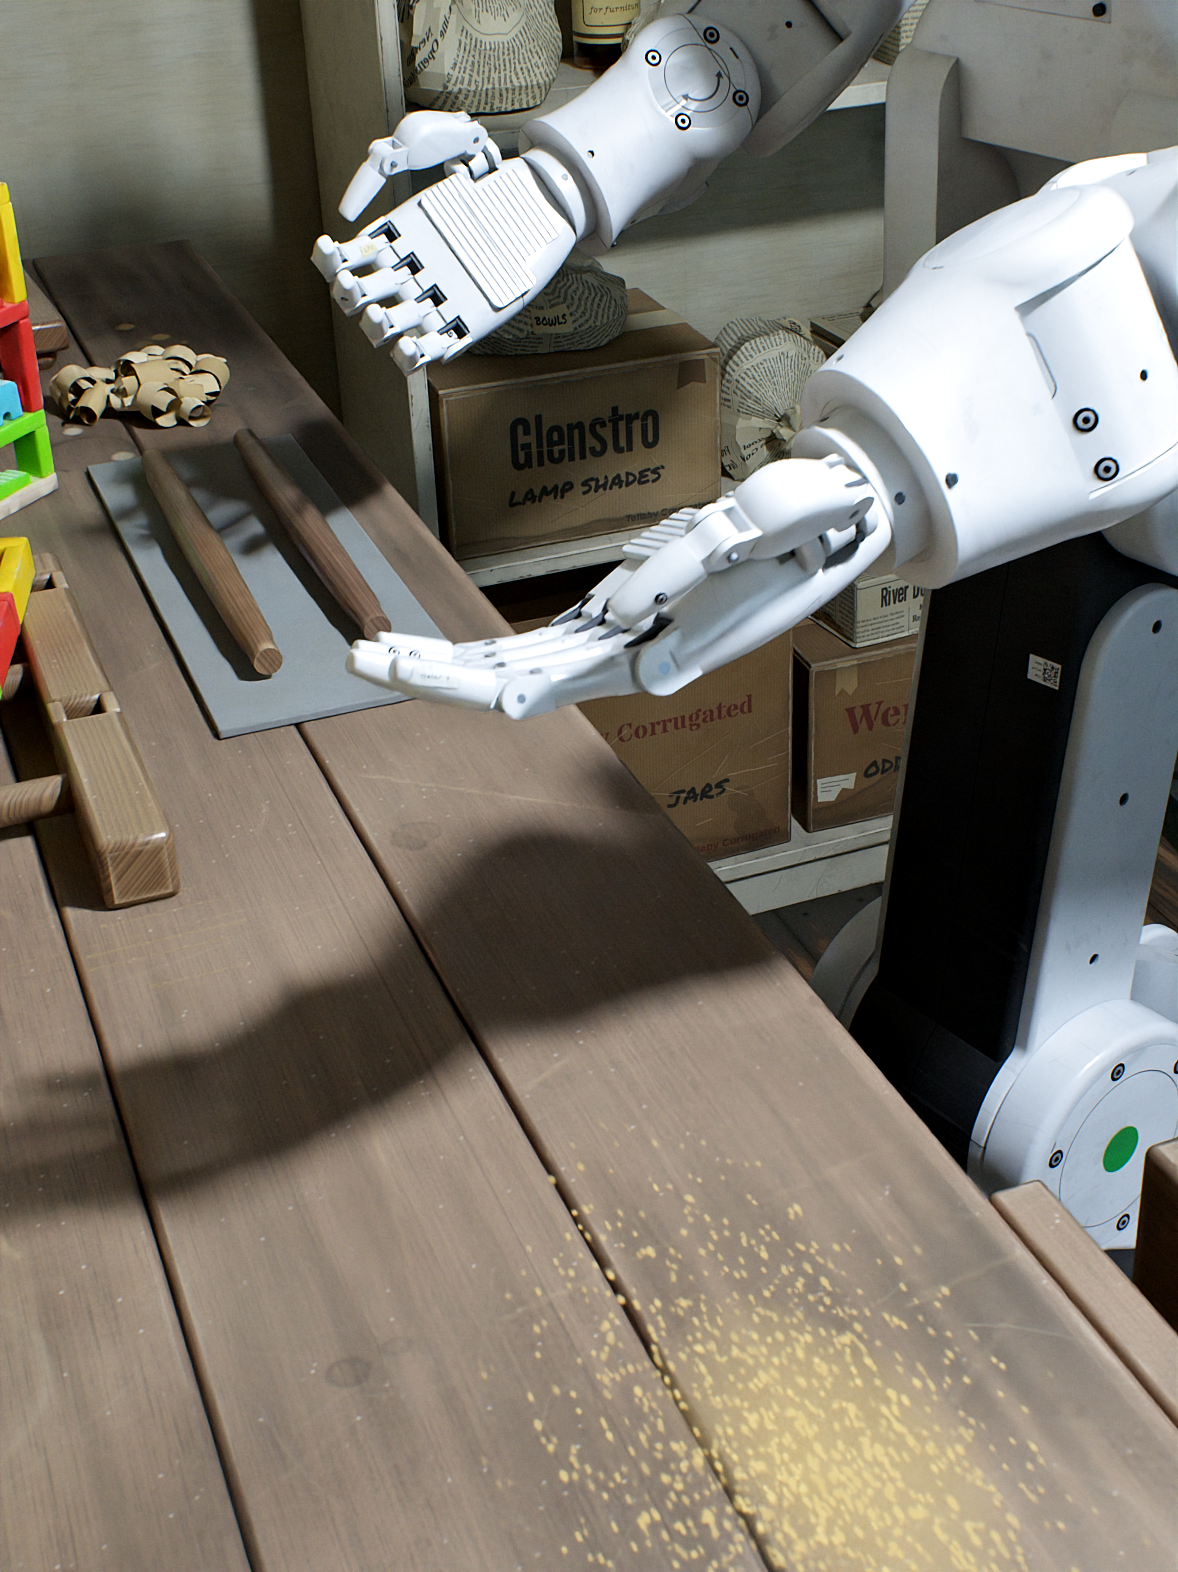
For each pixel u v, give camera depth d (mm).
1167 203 692
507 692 603
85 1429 632
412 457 2029
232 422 1390
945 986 1222
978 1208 703
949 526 656
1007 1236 691
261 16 2069
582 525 2156
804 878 2456
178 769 982
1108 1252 1514
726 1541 588
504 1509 600
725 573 628
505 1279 680
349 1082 772
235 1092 769
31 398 1257
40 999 824
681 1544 588
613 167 1100
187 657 1073
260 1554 590
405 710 1026
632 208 1120
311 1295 677
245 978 832
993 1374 639
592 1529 593
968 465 654
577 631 662
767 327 2261
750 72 1118
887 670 2383
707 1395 635
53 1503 608
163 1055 790
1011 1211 702
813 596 638
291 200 2158
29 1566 590
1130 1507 595
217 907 878
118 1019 811
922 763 1200
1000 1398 631
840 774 2427
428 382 2066
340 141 2037
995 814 1161
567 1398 635
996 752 1151
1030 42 995
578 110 1104
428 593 1145
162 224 2120
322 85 2057
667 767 2319
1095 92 975
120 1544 595
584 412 2100
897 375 651
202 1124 754
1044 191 742
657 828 922
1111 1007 1209
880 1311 663
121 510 1248
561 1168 727
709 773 2345
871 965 1279
